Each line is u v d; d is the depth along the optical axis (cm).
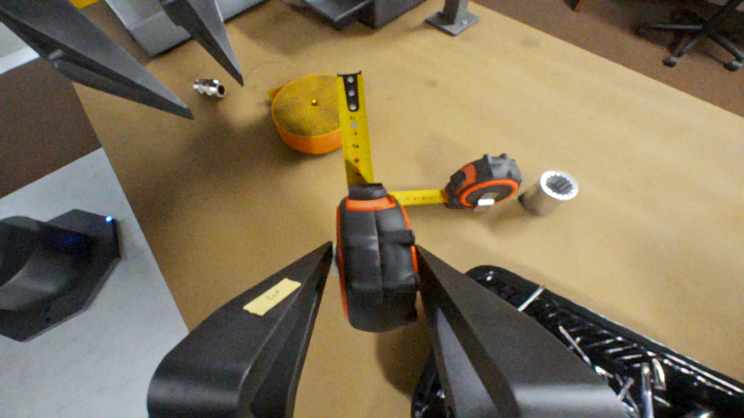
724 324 23.5
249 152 37.0
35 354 37.3
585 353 23.2
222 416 5.1
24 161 161.9
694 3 181.3
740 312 23.8
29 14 9.2
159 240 31.7
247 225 31.7
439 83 40.3
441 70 41.6
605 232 28.0
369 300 9.8
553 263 27.0
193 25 13.5
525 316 7.0
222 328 6.4
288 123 33.4
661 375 18.5
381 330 10.9
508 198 30.7
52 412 33.9
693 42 150.5
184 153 37.8
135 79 10.7
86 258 41.8
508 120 36.0
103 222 45.6
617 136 33.4
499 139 34.6
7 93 195.7
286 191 33.5
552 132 34.5
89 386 35.0
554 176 27.4
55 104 185.2
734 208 28.1
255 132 38.6
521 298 24.0
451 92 39.2
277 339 6.7
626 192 29.9
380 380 23.6
